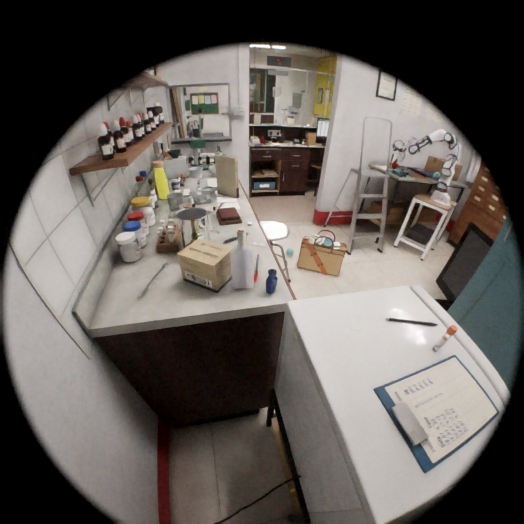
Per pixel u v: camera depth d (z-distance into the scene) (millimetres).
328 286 2086
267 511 932
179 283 713
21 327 347
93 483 454
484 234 1511
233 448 1127
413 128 2308
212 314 632
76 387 494
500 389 407
